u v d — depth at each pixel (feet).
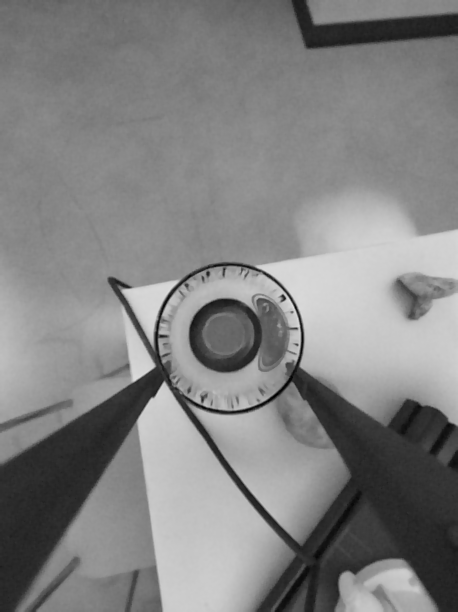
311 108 3.960
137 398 0.268
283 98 3.956
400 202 3.781
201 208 3.543
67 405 1.622
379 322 0.909
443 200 3.839
